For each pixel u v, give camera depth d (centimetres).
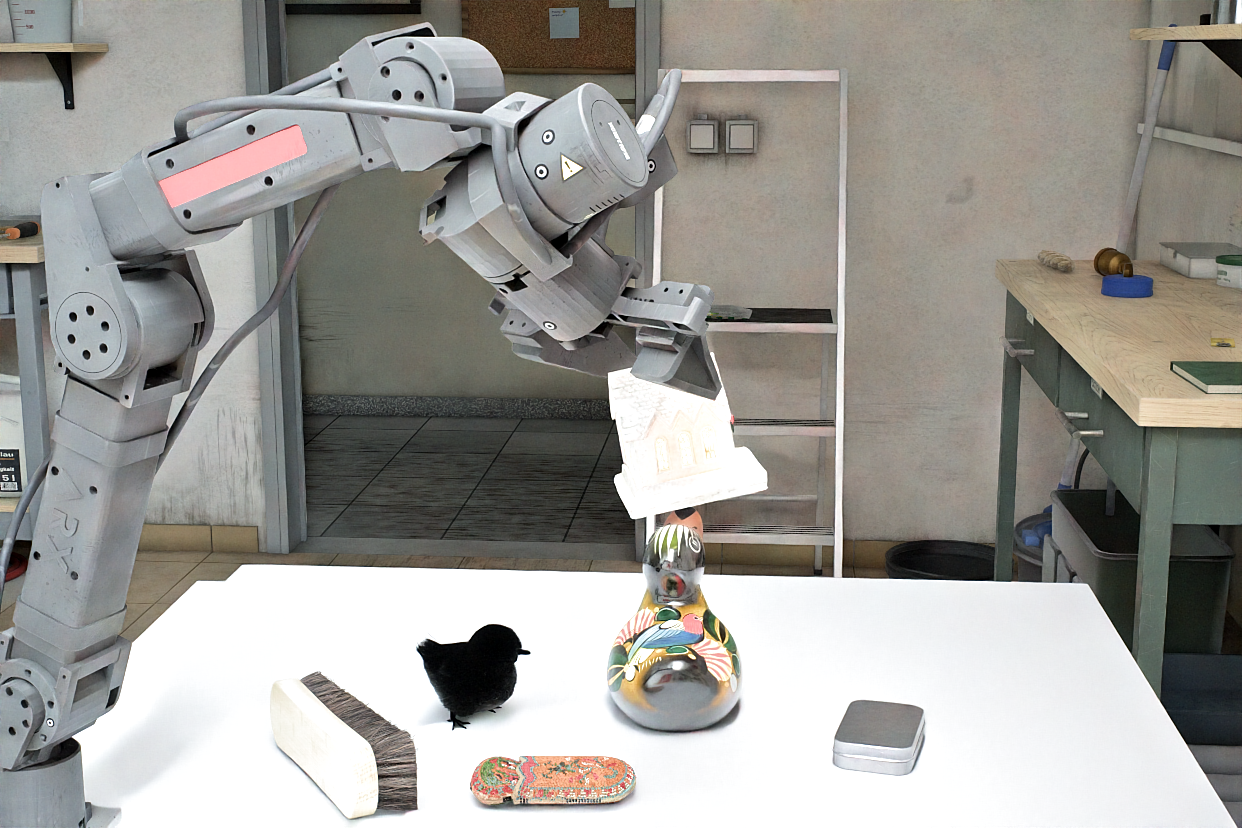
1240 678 276.1
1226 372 203.5
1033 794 123.4
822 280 420.3
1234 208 324.5
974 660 150.3
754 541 380.9
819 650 152.8
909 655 151.5
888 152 412.5
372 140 93.0
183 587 418.6
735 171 416.7
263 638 156.2
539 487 512.7
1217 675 276.2
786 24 408.4
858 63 408.8
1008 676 146.5
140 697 142.2
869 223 416.4
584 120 87.2
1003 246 414.7
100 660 111.0
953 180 412.6
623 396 103.0
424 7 583.1
